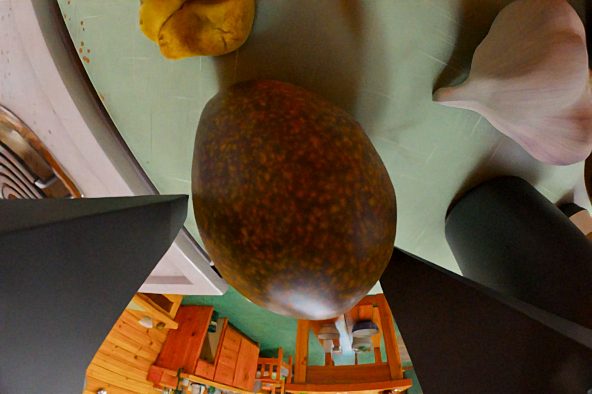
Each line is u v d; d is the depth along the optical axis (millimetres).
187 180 129
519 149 94
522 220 76
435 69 79
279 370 3159
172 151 116
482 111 68
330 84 89
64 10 61
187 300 2444
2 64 66
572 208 103
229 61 85
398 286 69
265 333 2978
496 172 106
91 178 125
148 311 1668
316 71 86
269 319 2562
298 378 1338
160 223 53
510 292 67
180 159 119
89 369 1213
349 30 74
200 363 1939
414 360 54
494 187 98
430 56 75
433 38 70
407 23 69
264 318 2553
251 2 62
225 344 2455
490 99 59
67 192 183
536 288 57
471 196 108
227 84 92
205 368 1982
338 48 79
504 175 106
